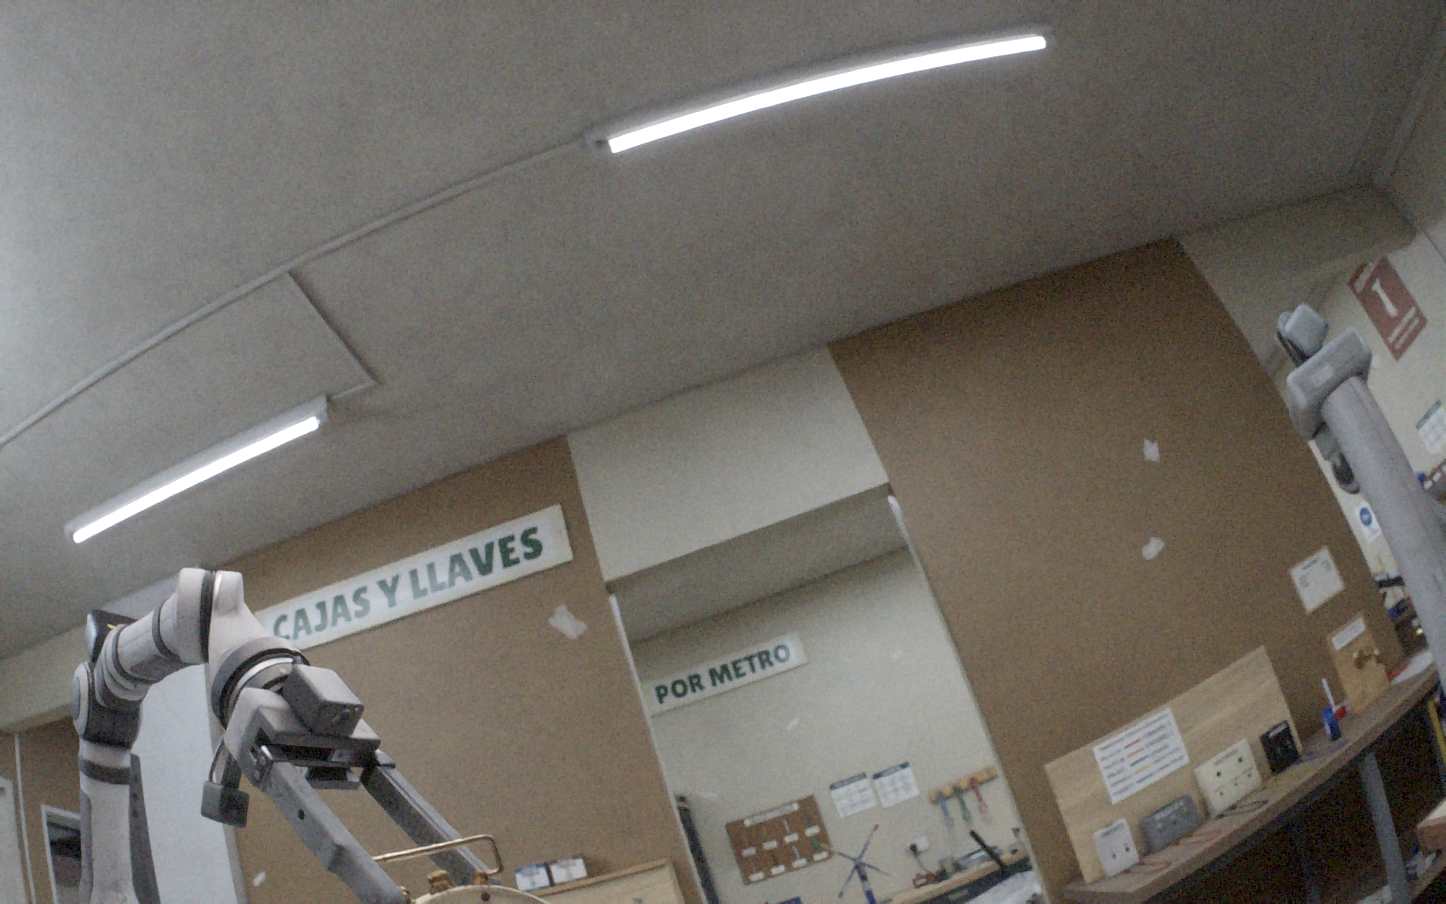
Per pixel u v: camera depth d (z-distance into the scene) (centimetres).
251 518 261.2
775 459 265.0
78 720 53.0
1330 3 178.9
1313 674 202.2
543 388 256.0
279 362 206.0
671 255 223.3
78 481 209.1
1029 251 267.9
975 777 414.8
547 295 221.6
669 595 433.6
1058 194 244.5
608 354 251.9
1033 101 205.3
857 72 177.1
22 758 274.8
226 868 218.2
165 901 213.2
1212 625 217.3
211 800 39.1
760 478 262.9
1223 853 140.8
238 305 183.4
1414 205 260.8
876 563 480.9
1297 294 365.1
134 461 213.6
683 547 256.3
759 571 443.0
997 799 408.6
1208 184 258.6
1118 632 222.7
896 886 396.6
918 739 431.6
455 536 269.5
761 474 263.4
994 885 337.2
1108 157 233.5
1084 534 238.0
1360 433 110.1
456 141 168.8
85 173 130.4
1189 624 219.1
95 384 181.6
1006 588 234.9
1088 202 251.9
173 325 177.9
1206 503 234.7
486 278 208.6
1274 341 409.8
